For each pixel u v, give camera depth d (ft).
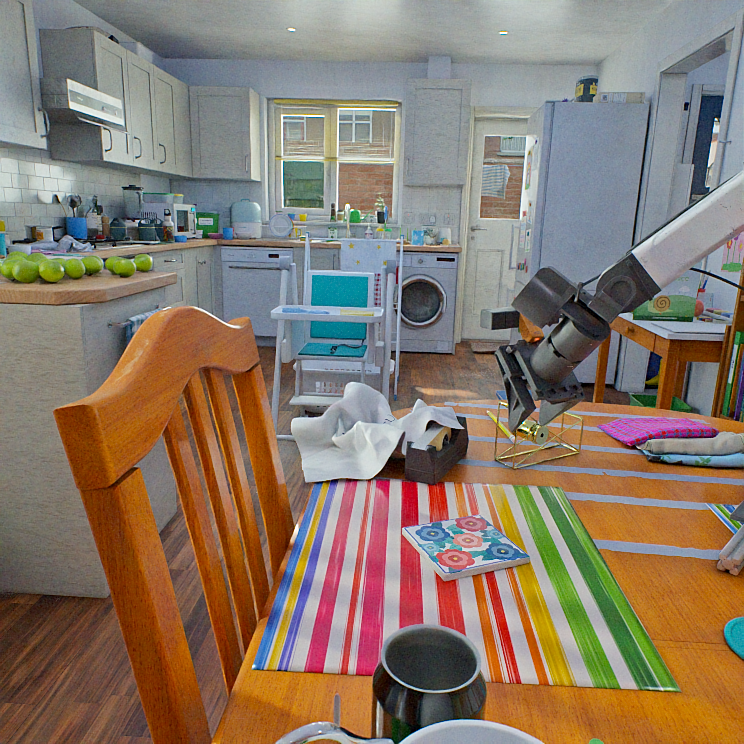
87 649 5.268
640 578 2.134
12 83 9.543
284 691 1.581
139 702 4.716
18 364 5.430
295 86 17.546
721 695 1.610
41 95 10.244
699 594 2.051
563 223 13.368
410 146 16.651
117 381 1.538
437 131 16.544
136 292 6.160
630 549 2.323
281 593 1.985
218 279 17.116
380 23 13.861
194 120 16.902
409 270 16.811
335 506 2.594
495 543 2.273
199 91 16.711
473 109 17.385
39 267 5.641
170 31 14.950
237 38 15.375
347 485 2.801
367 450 3.022
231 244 16.731
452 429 3.139
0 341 5.387
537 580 2.100
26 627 5.522
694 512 2.642
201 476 8.805
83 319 5.346
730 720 1.529
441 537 2.305
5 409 5.543
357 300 10.023
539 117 13.283
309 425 3.202
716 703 1.583
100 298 5.501
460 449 3.110
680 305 8.525
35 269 5.680
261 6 12.969
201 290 16.000
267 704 1.537
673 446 3.193
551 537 2.391
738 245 9.158
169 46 16.302
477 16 13.194
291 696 1.565
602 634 1.832
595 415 3.948
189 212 16.071
